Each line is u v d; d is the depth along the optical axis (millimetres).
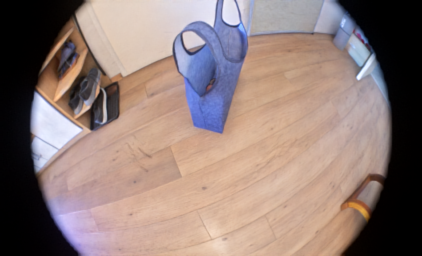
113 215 612
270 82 899
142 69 1000
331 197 594
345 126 759
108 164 731
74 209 591
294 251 498
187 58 422
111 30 587
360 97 863
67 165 722
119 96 915
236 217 617
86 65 669
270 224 588
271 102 840
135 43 782
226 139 766
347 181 612
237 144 754
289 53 1029
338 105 826
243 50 634
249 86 888
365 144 687
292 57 1009
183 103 857
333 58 1060
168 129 800
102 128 825
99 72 731
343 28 863
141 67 991
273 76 919
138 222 607
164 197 664
